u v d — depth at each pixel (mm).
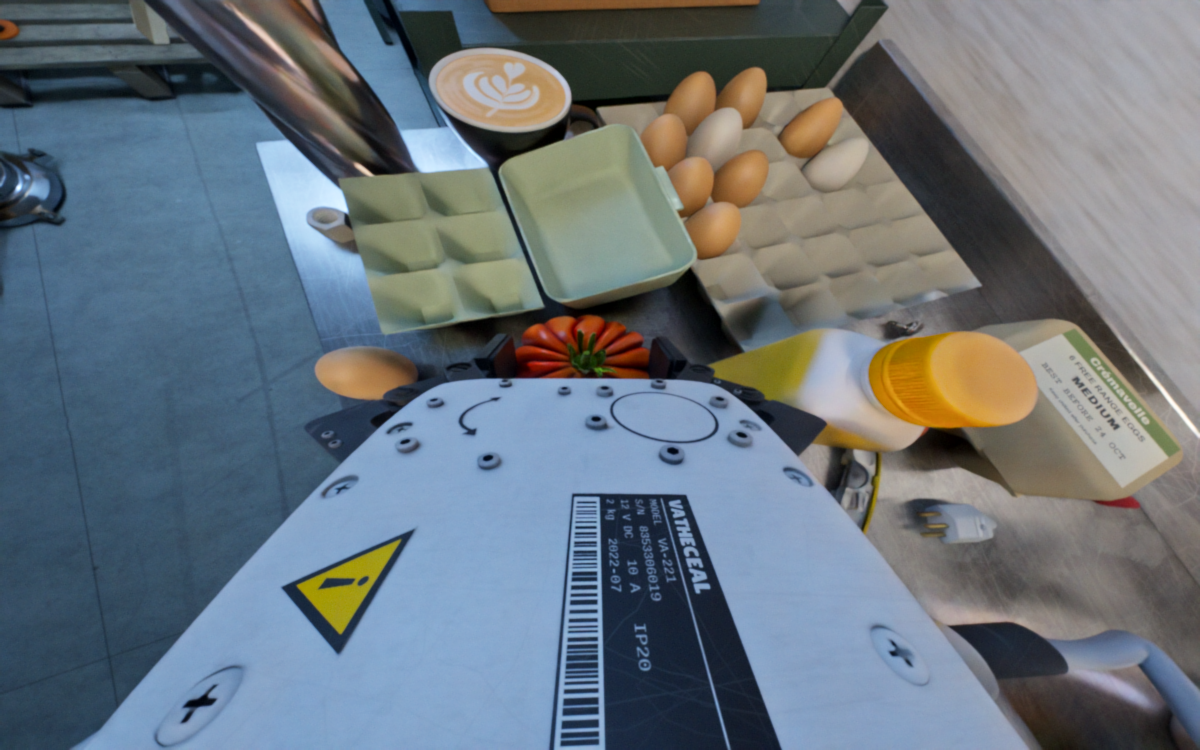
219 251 1031
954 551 218
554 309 219
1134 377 226
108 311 942
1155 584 234
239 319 988
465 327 207
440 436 58
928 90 264
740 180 210
